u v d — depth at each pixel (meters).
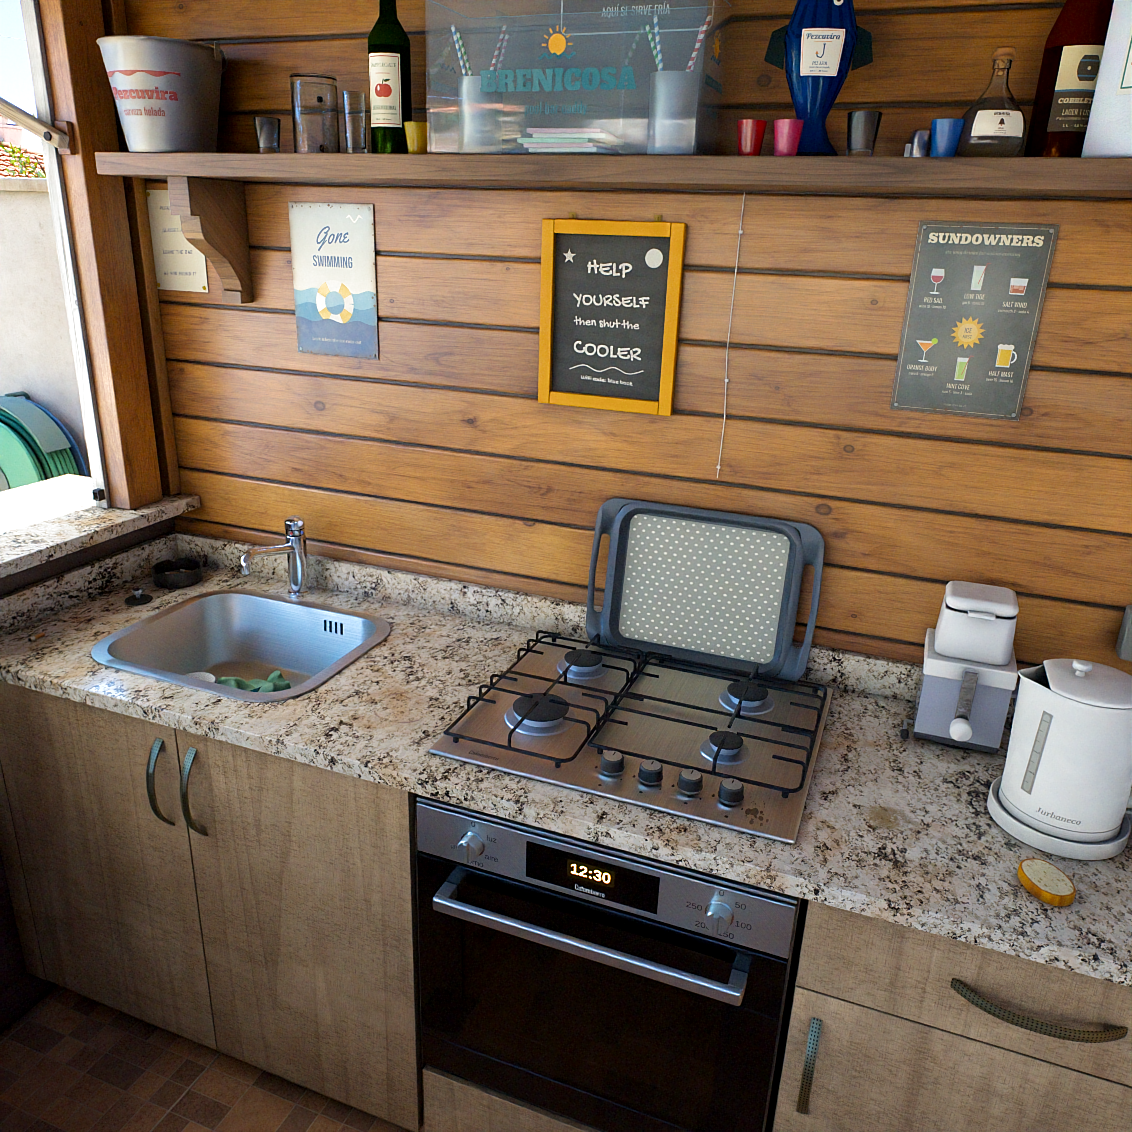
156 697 1.614
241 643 2.091
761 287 1.580
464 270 1.770
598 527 1.802
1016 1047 1.200
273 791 1.567
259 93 1.810
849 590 1.690
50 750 1.760
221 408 2.092
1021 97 1.361
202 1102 1.874
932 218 1.452
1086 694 1.228
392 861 1.515
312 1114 1.857
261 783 1.572
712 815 1.327
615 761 1.404
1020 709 1.308
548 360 1.745
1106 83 1.195
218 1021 1.839
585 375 1.740
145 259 2.003
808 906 1.249
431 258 1.788
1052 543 1.538
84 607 1.971
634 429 1.745
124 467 2.029
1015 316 1.450
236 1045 1.842
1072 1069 1.183
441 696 1.651
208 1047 1.994
